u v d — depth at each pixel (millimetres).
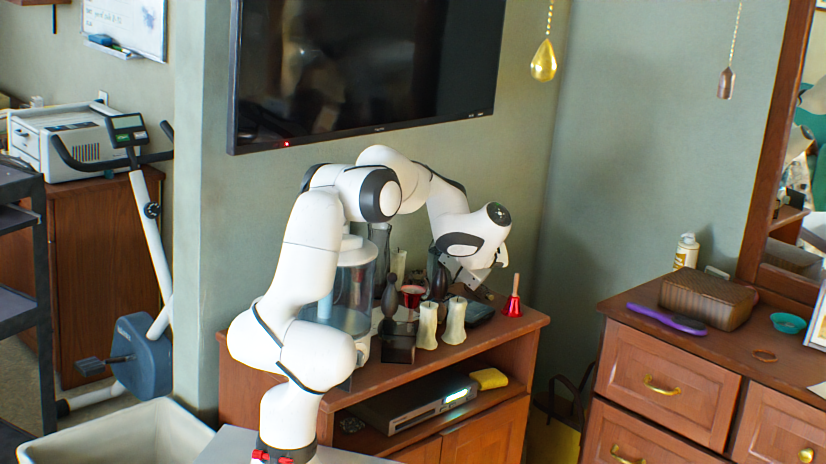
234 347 1826
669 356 2480
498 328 2565
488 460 2671
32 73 4237
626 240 3107
